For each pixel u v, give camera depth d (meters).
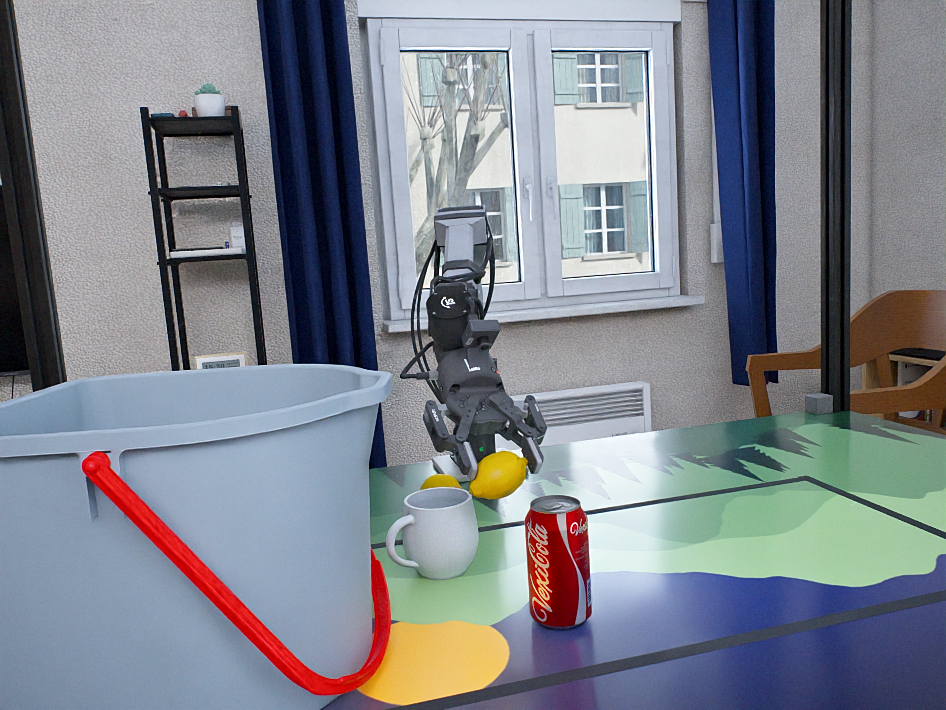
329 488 0.601
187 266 2.404
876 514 0.957
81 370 2.360
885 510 0.968
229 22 2.352
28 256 1.120
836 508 0.987
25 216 1.106
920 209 2.813
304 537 0.584
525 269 2.685
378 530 1.017
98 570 0.542
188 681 0.559
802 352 2.268
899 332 2.173
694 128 2.804
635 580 0.815
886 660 0.634
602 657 0.667
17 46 1.101
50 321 1.130
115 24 2.272
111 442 0.516
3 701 0.561
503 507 1.076
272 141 2.226
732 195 2.606
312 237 2.165
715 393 2.961
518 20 2.596
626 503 1.059
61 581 0.543
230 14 2.350
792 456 1.229
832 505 0.999
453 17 2.530
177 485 0.533
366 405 0.613
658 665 0.649
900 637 0.668
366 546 0.671
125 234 2.347
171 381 0.803
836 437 1.324
